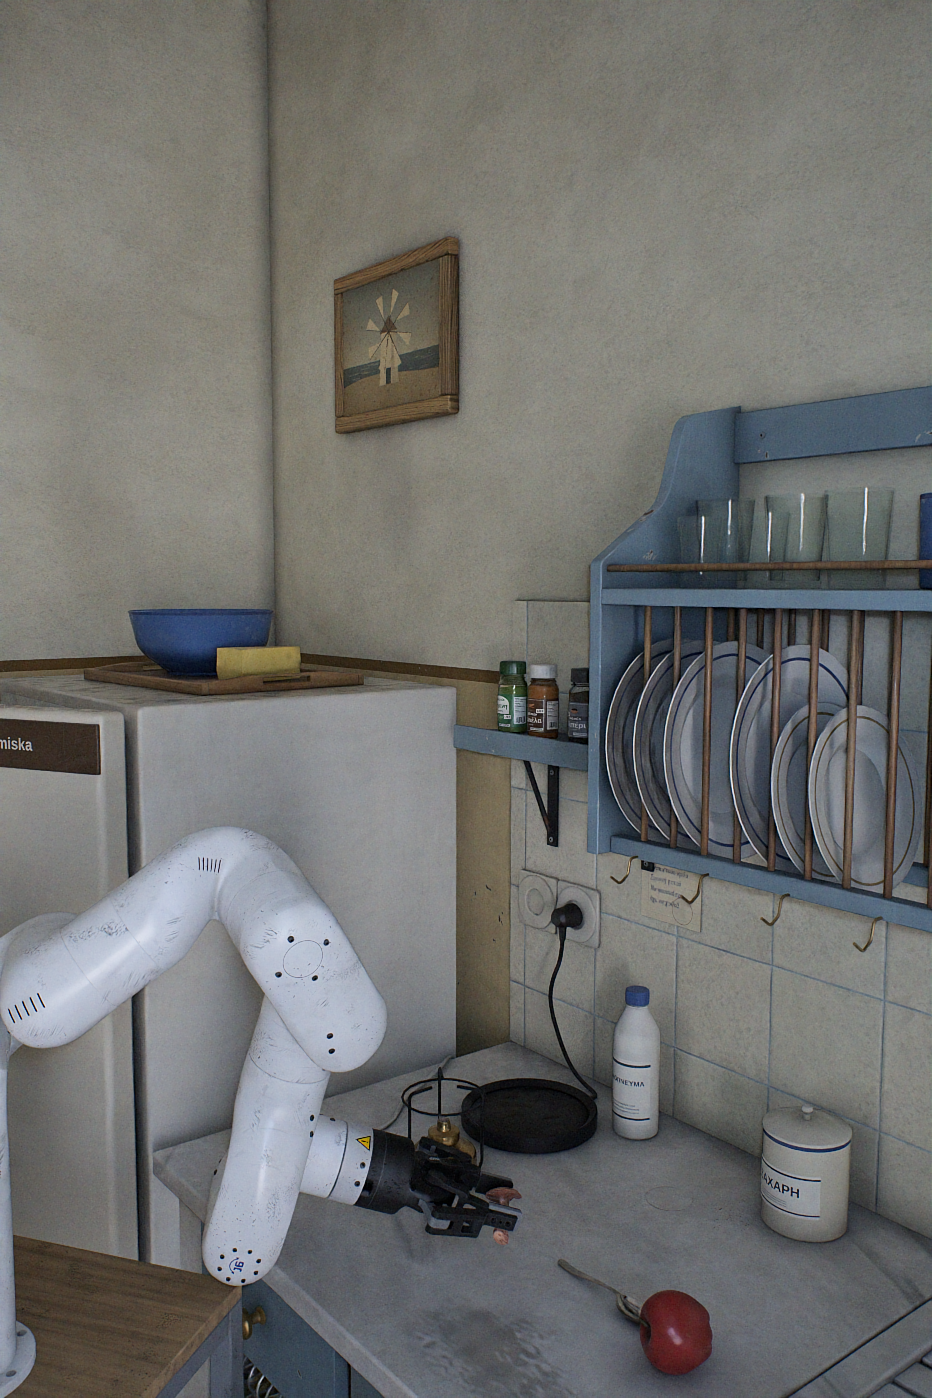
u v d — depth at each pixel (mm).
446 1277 1211
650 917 1587
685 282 1485
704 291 1462
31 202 2017
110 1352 1037
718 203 1437
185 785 1511
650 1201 1362
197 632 1780
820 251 1329
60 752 1447
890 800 1058
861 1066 1340
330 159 2111
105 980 980
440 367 1857
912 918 1039
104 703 1552
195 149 2191
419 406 1907
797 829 1179
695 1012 1533
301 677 1828
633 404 1567
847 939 1345
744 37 1393
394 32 1938
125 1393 985
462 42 1802
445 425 1892
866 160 1277
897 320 1259
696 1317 1056
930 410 1212
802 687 1239
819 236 1329
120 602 2169
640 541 1327
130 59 2103
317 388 2192
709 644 1213
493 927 1870
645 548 1333
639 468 1566
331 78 2093
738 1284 1200
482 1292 1186
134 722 1475
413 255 1894
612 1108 1536
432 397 1883
